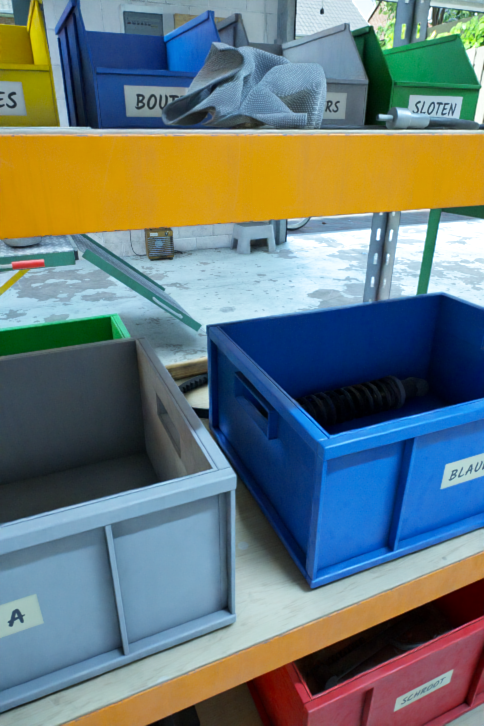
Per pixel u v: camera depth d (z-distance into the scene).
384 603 0.471
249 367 0.521
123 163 0.225
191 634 0.409
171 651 0.411
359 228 5.284
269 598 0.457
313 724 0.589
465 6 4.292
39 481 0.604
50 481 0.604
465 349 0.731
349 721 0.624
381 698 0.634
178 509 0.363
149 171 0.231
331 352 0.721
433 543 0.504
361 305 0.709
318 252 4.215
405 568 0.489
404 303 0.736
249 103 0.318
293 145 0.253
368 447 0.407
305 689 0.577
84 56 0.501
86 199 0.225
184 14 3.526
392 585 0.470
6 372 0.545
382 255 1.020
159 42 0.693
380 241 1.003
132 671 0.395
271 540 0.523
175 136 0.229
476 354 0.713
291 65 0.353
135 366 0.605
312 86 0.357
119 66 0.685
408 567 0.490
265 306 2.899
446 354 0.769
